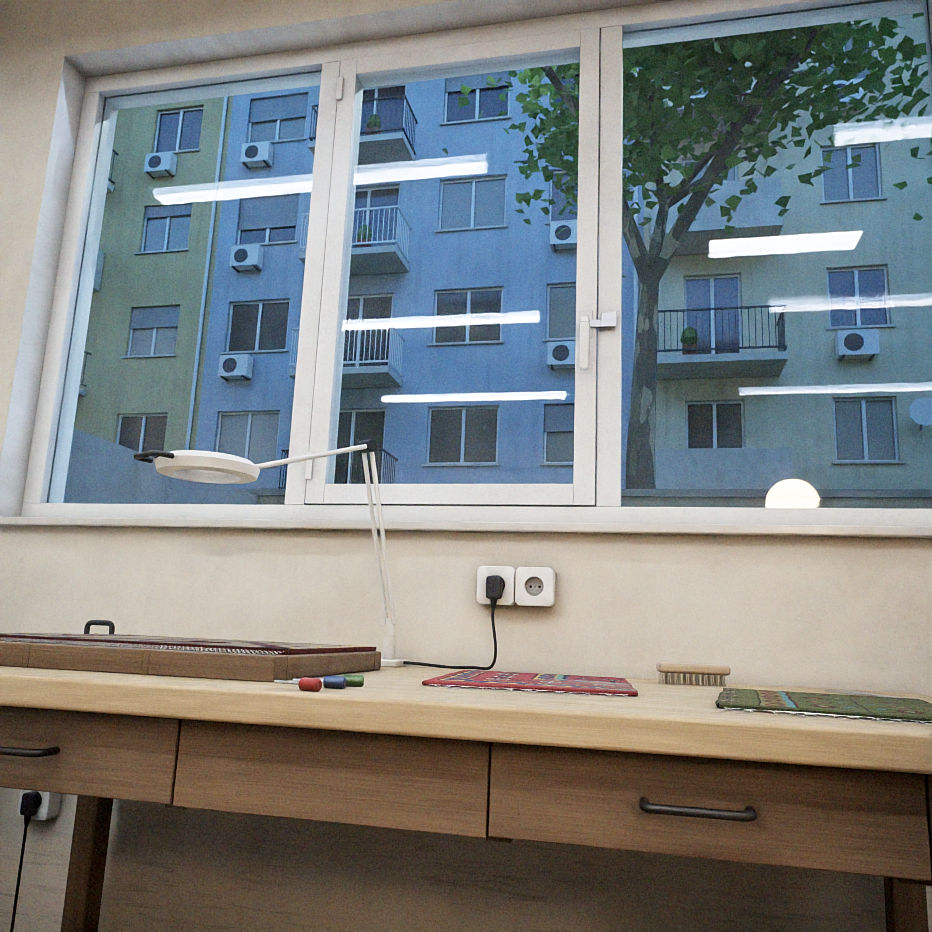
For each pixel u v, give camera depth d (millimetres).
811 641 1601
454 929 1643
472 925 1637
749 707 951
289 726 942
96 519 1990
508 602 1710
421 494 1939
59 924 1834
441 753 935
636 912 1575
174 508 2089
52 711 1056
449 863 1671
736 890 1544
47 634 1407
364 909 1691
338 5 2175
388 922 1675
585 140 2029
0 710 1074
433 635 1774
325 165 2195
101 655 1156
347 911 1698
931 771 786
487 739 887
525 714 882
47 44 2385
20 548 2058
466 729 893
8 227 2279
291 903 1727
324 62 2264
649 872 1584
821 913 1505
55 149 2325
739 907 1537
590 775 892
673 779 873
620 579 1708
